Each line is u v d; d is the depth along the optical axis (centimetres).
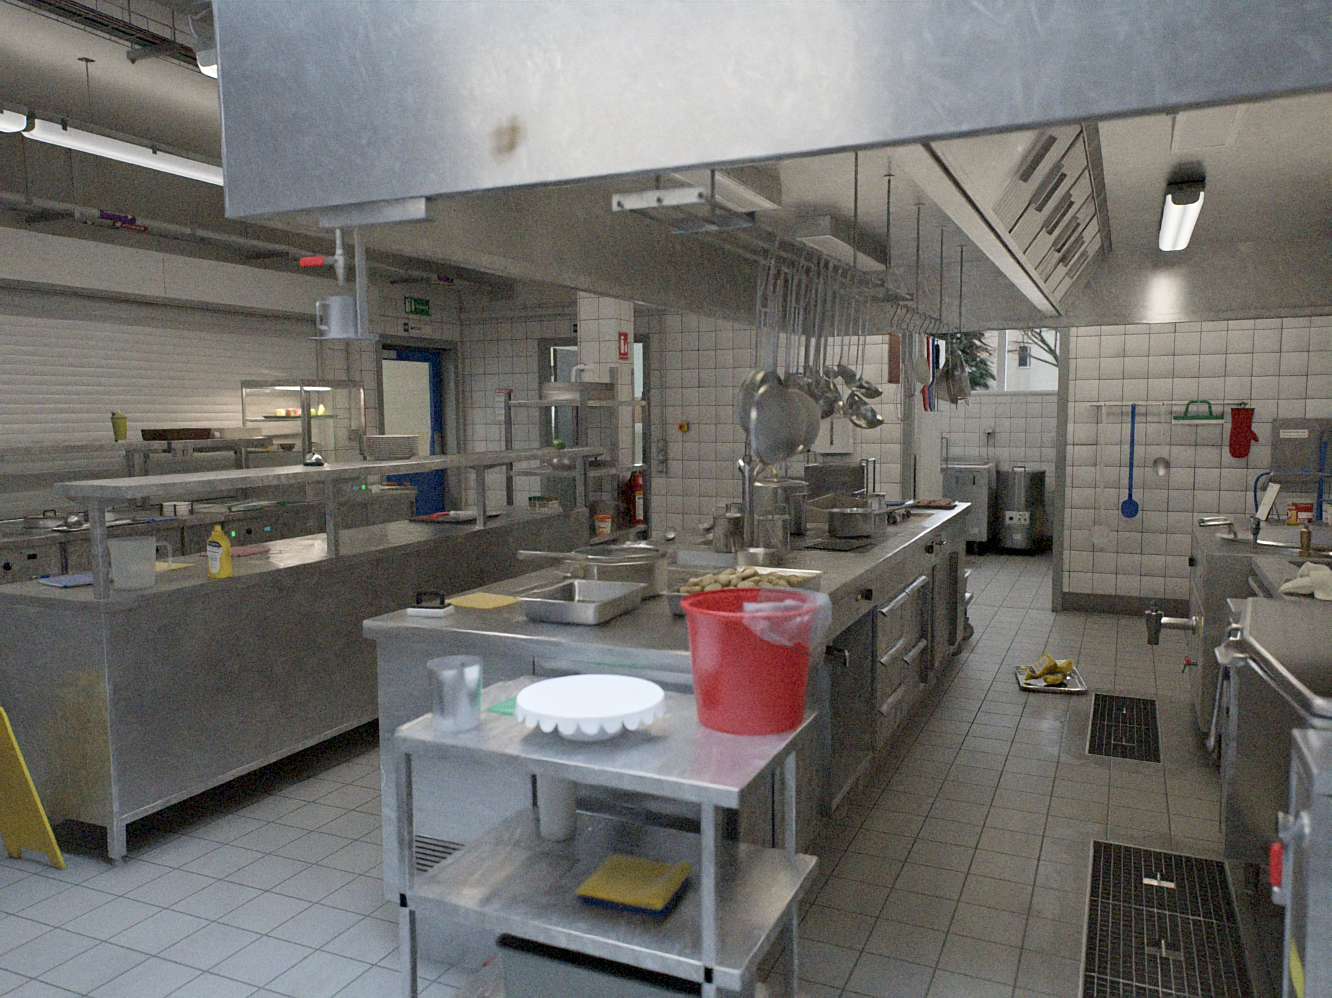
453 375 920.0
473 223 329.0
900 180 400.3
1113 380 704.5
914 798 388.0
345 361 793.1
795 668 203.2
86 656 330.2
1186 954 281.8
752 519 392.1
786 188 412.3
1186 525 693.8
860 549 399.4
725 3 185.2
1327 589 314.9
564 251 382.0
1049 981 266.0
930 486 821.4
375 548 444.1
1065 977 267.9
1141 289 591.3
